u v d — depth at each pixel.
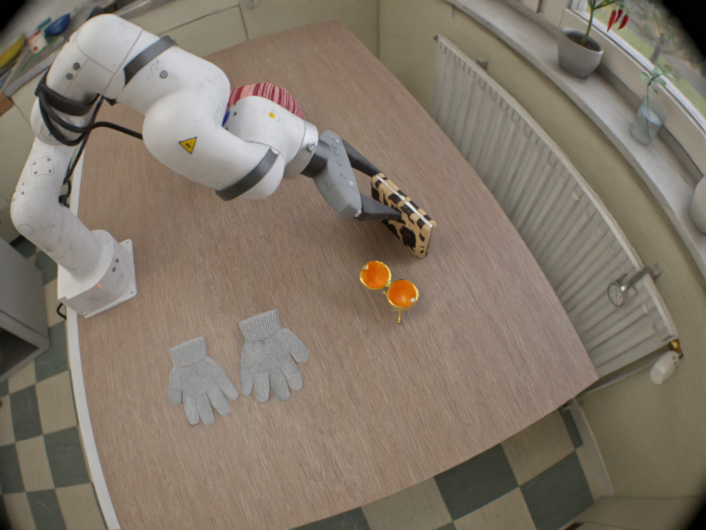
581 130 0.719
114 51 0.252
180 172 0.364
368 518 1.057
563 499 1.009
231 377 0.548
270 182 0.404
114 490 0.467
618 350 0.737
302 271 0.616
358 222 0.650
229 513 0.458
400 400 0.521
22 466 1.104
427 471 0.475
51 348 1.357
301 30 0.967
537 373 0.521
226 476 0.483
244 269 0.624
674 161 0.525
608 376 0.903
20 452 1.134
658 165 0.518
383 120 0.758
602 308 0.770
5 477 1.066
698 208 0.430
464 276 0.596
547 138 0.761
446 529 1.019
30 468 1.105
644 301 0.611
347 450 0.495
